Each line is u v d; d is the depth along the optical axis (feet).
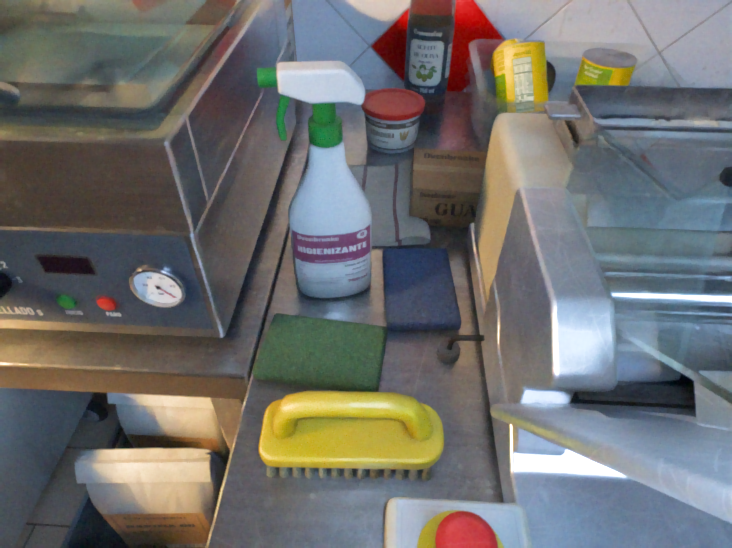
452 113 3.169
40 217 1.443
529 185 1.432
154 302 1.648
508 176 1.526
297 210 1.736
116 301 1.672
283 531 1.365
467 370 1.750
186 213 1.407
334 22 3.250
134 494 3.222
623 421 0.806
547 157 1.542
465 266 2.138
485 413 1.629
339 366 1.697
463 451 1.534
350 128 3.021
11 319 1.767
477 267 1.934
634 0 3.072
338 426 1.456
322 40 3.331
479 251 1.942
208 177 1.548
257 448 1.538
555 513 1.243
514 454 1.327
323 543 1.344
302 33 3.307
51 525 4.027
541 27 3.205
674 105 1.624
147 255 1.521
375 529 1.370
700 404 0.795
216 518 1.389
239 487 1.451
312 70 1.437
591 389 1.053
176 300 1.643
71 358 1.781
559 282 1.103
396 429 1.450
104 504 3.263
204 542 3.644
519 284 1.323
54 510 4.107
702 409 0.789
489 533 1.051
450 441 1.557
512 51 2.417
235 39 1.785
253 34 1.979
